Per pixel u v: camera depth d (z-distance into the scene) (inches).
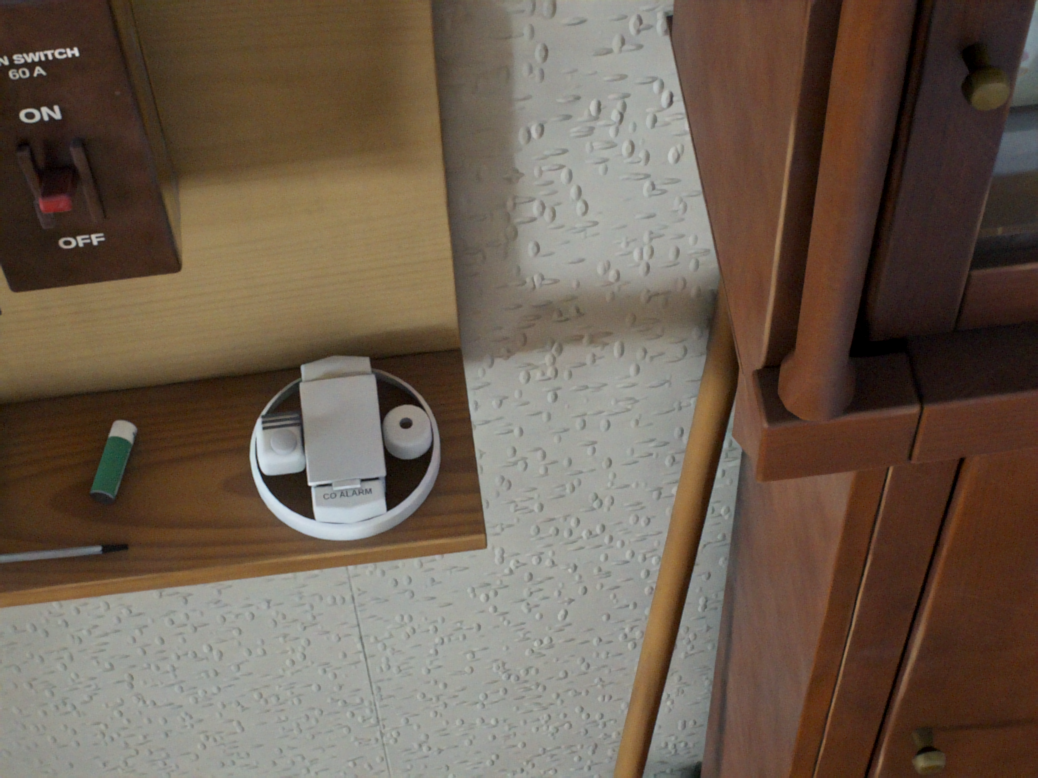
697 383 56.10
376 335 50.86
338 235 47.36
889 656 50.38
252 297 48.91
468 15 43.08
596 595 65.76
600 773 78.09
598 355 54.34
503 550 62.50
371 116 44.09
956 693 52.09
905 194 32.54
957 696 52.26
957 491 43.61
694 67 39.52
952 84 30.42
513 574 63.86
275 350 50.84
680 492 57.28
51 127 39.40
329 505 48.27
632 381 55.60
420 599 64.45
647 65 45.10
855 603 47.80
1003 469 42.61
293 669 67.42
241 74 42.47
